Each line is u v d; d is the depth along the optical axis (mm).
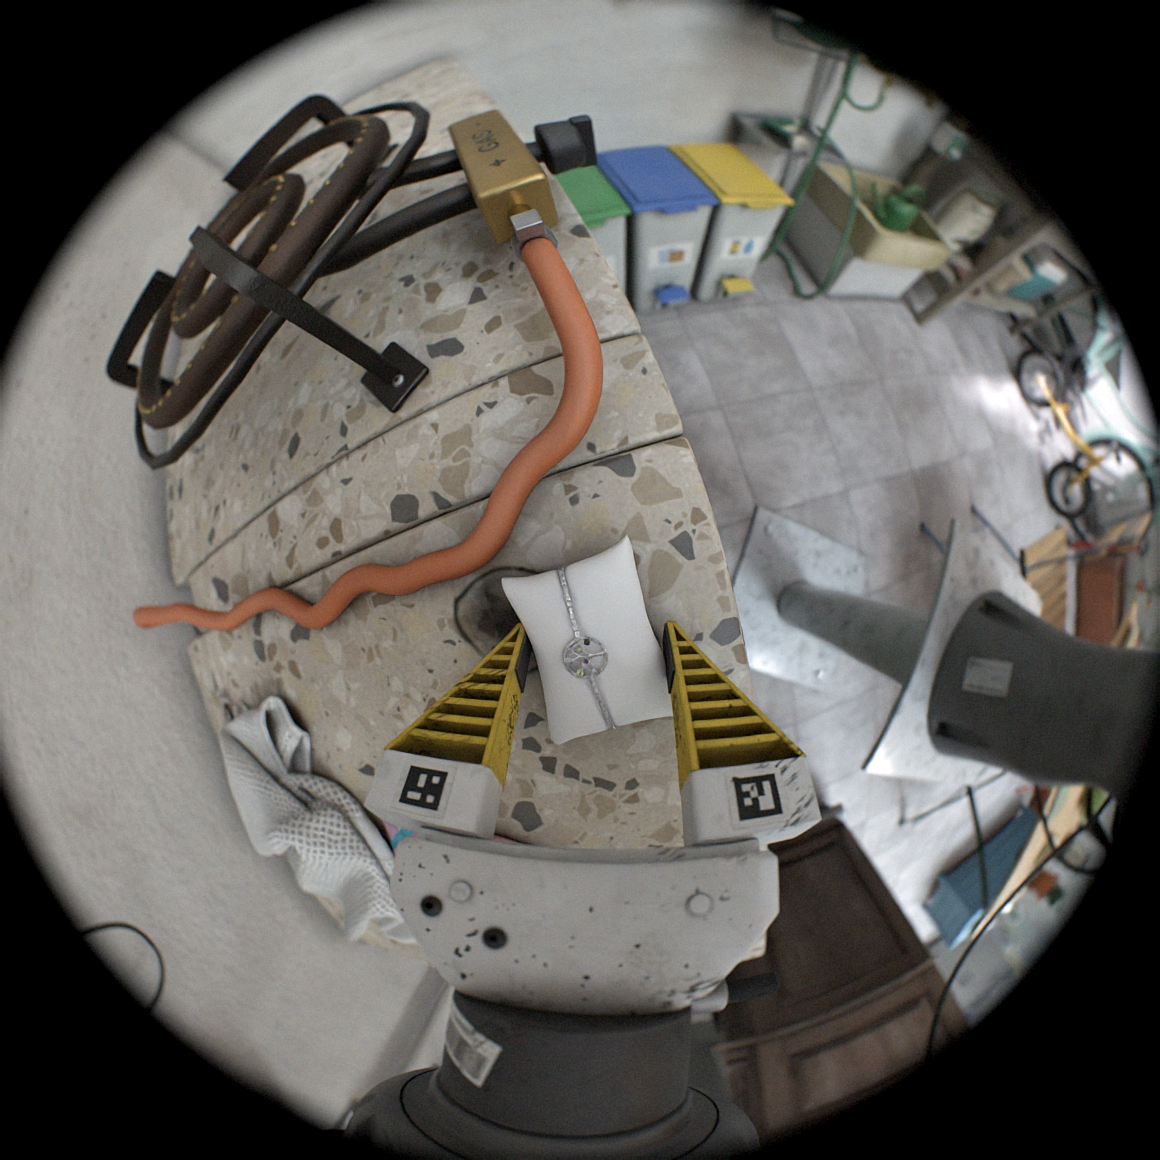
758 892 57
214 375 111
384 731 192
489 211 106
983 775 788
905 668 384
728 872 63
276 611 200
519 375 163
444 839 84
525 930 56
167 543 238
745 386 897
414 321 169
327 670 196
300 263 100
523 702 176
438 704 121
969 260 407
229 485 203
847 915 472
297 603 182
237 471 200
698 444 937
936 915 678
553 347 160
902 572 857
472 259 161
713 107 301
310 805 188
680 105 311
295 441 188
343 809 192
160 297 89
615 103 319
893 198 339
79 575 115
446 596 178
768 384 885
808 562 902
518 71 204
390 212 165
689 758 96
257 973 111
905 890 881
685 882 63
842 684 918
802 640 921
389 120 154
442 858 71
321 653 195
